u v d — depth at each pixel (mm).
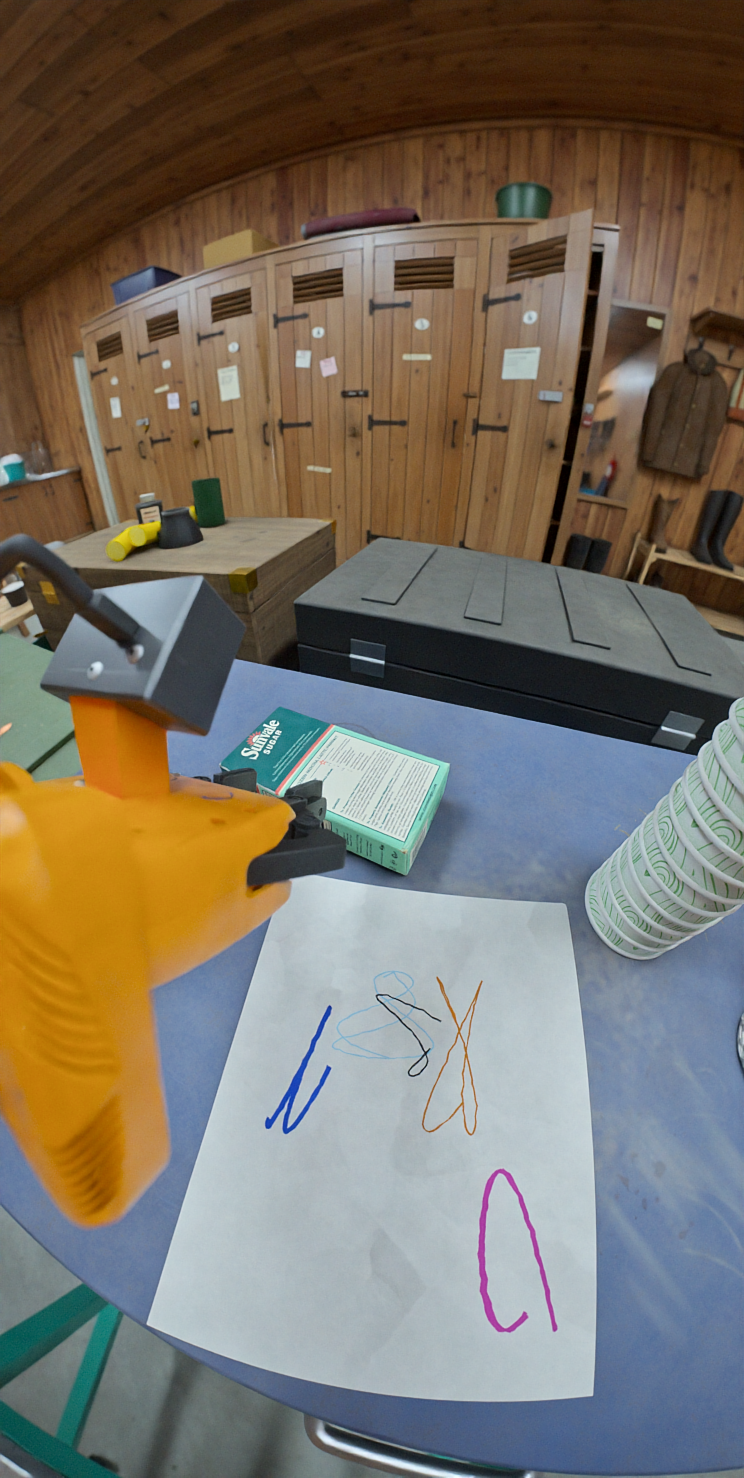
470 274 1238
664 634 617
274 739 327
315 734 329
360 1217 101
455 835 292
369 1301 69
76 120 704
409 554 936
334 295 1482
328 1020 184
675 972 184
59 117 651
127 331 1862
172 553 863
